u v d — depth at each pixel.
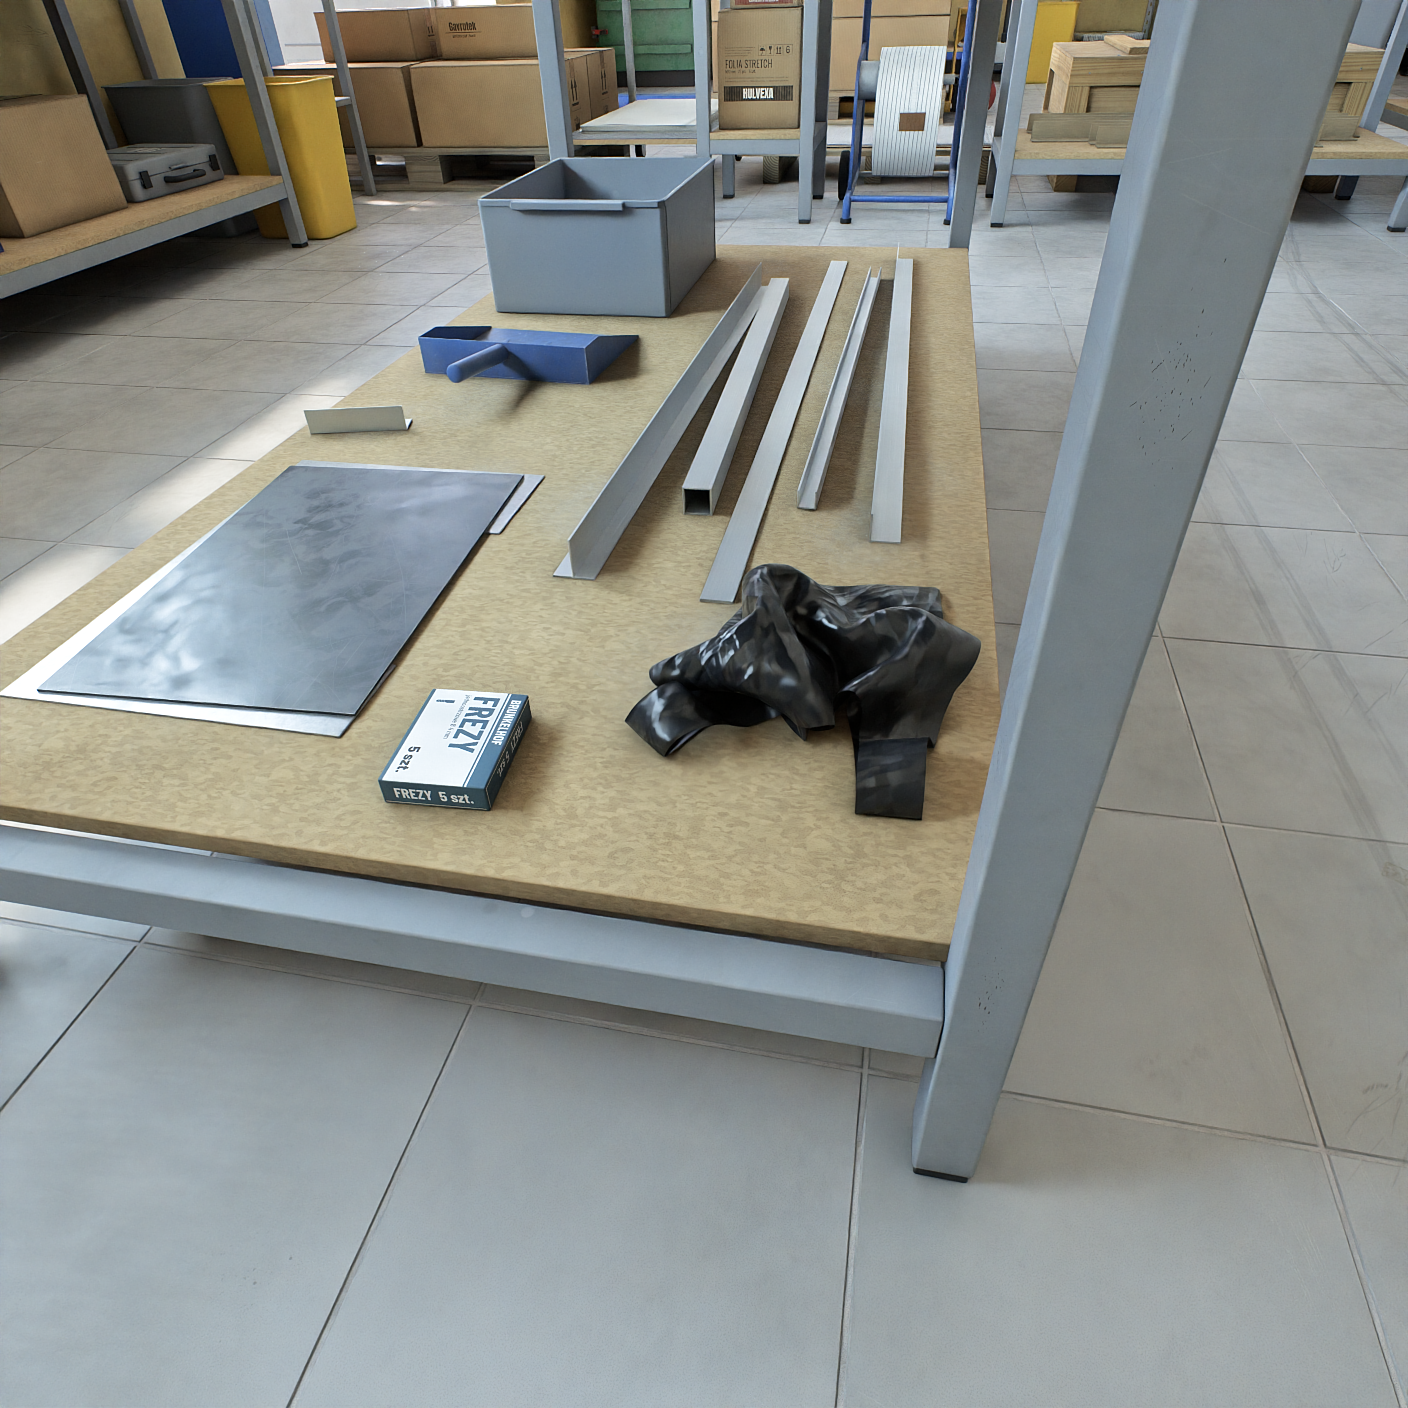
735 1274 0.570
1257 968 0.730
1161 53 0.243
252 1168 0.630
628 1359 0.536
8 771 0.659
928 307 1.482
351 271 2.601
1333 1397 0.512
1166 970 0.731
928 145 2.763
